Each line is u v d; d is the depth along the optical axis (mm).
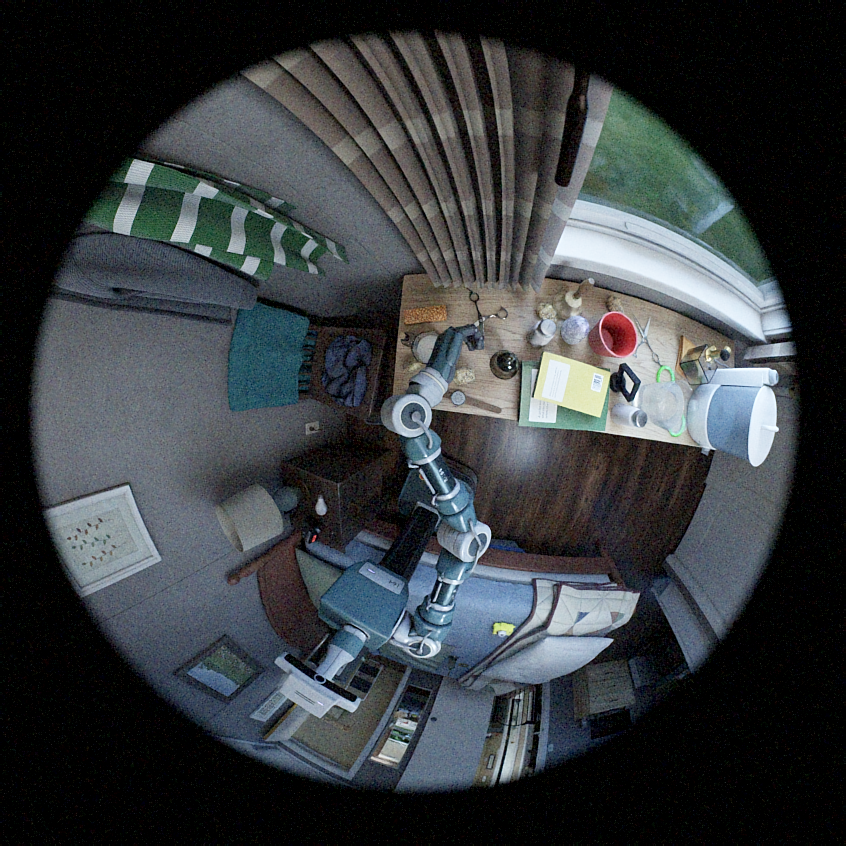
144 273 170
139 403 344
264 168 139
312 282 625
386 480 1509
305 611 1056
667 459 808
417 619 374
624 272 261
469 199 171
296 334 868
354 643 305
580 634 499
